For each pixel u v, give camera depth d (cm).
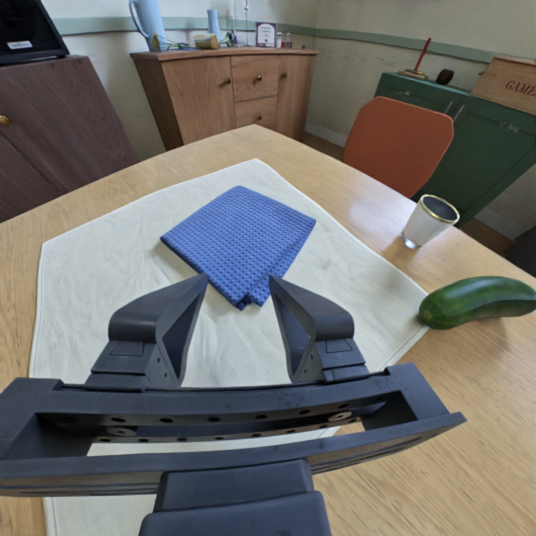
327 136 211.5
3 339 14.9
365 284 20.0
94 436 5.5
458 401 13.8
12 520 8.9
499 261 23.1
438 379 14.8
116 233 23.0
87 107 67.9
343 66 155.2
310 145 203.0
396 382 6.2
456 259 22.9
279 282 12.4
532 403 13.5
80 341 15.3
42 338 15.2
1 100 51.1
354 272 20.8
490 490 10.5
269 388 6.1
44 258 20.3
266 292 18.4
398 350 16.1
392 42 120.7
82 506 9.5
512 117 81.5
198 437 6.2
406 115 58.6
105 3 72.3
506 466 11.2
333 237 23.6
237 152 36.2
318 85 182.3
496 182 101.0
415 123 58.5
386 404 6.5
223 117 112.7
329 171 33.3
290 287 11.4
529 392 14.0
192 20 96.2
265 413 5.3
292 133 165.0
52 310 16.8
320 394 5.8
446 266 22.1
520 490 10.4
